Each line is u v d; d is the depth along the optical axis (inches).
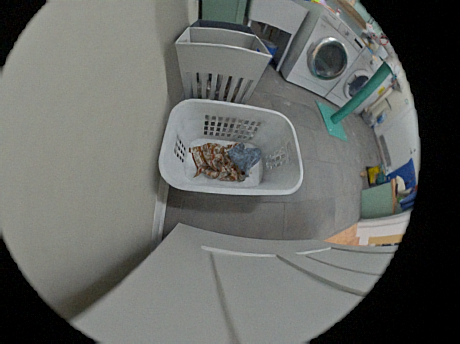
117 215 9.38
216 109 21.32
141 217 14.67
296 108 35.64
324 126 33.84
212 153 27.16
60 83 2.92
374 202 14.27
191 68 16.96
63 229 3.32
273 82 40.35
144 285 3.71
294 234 20.92
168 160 17.82
